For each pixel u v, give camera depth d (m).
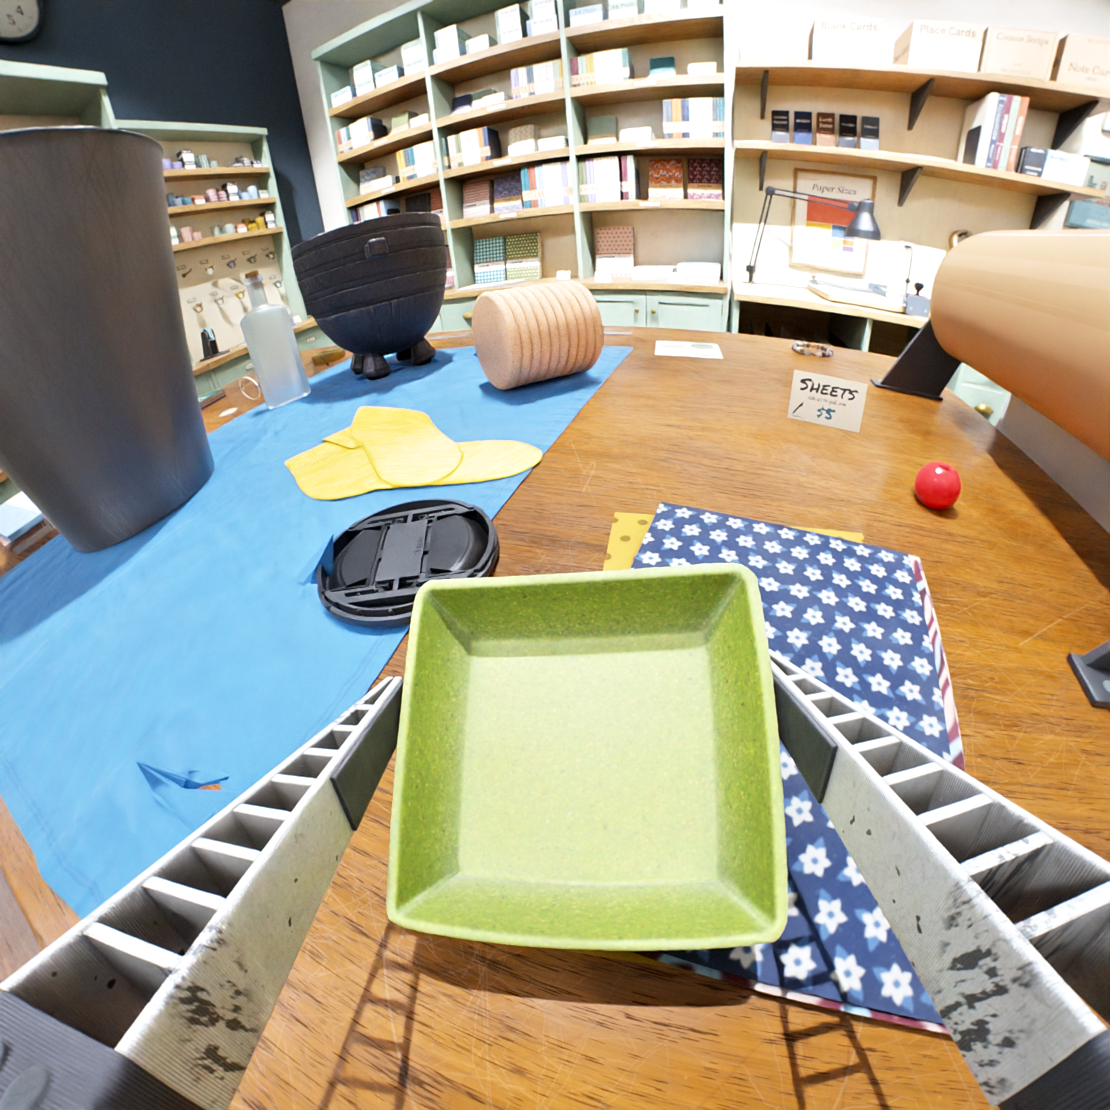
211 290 1.657
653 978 0.084
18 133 0.120
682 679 0.108
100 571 0.254
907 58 0.825
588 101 1.368
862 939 0.077
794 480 0.262
